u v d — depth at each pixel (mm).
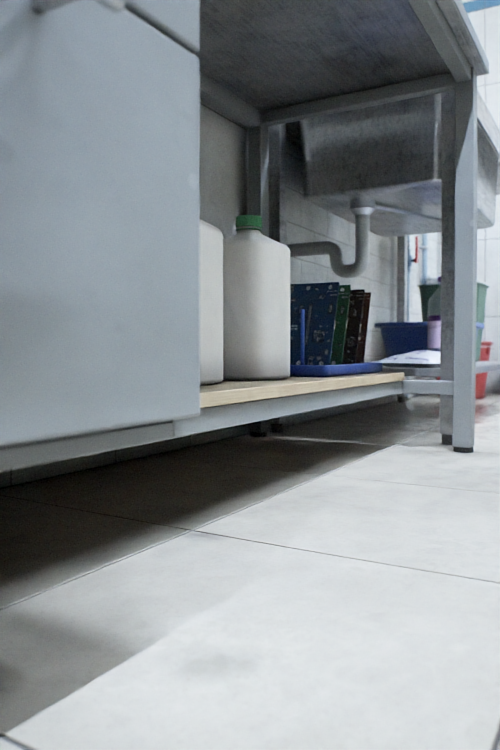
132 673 425
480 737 350
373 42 1211
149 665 437
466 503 904
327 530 772
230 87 1428
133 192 385
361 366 1283
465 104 1319
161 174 408
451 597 557
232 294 1003
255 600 554
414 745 344
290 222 1850
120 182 375
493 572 619
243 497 948
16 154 309
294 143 1861
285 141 1681
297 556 674
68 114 338
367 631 491
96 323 361
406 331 1950
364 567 638
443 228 1449
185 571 628
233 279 1000
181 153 426
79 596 561
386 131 1536
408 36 1185
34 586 584
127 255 382
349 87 1427
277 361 1027
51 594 565
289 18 1123
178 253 426
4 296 306
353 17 1118
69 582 595
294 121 1699
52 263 331
